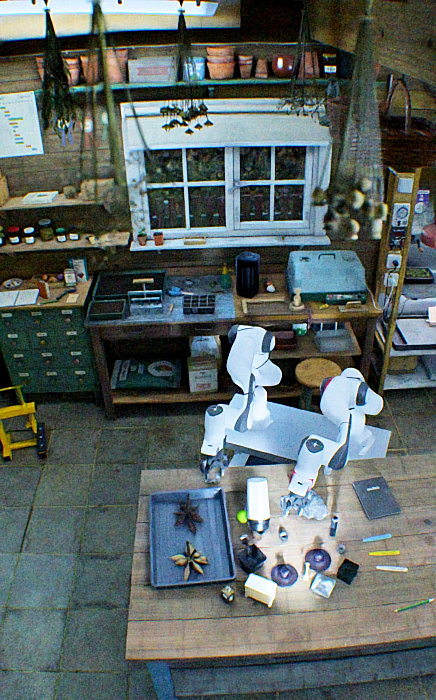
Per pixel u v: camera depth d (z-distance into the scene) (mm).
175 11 2079
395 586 1934
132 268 3806
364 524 2178
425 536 2116
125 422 3871
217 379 3997
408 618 1823
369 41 672
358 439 2708
